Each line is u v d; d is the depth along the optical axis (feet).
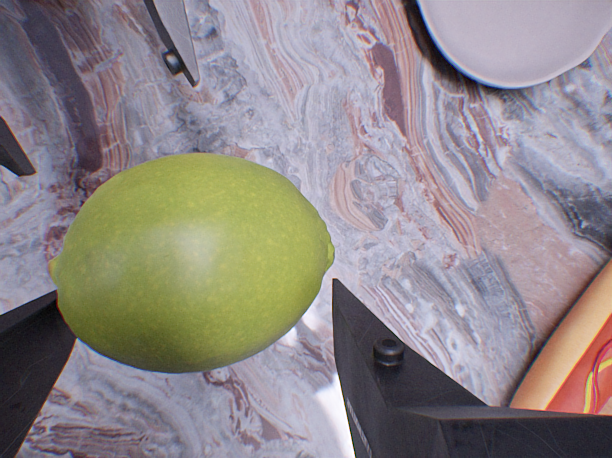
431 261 0.803
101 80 0.820
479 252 0.813
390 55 0.875
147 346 0.309
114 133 0.803
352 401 0.321
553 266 0.819
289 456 0.724
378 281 0.789
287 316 0.345
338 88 0.853
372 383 0.259
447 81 0.873
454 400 0.235
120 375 0.728
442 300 0.791
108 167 0.791
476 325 0.788
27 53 0.819
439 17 0.858
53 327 0.364
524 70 0.841
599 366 0.688
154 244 0.294
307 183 0.813
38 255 0.753
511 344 0.786
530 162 0.854
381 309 0.780
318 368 0.754
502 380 0.773
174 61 0.358
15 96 0.802
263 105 0.835
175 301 0.295
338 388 0.750
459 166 0.842
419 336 0.776
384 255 0.799
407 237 0.808
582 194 0.850
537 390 0.687
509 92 0.879
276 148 0.821
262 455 0.721
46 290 0.744
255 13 0.870
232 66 0.845
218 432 0.723
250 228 0.314
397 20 0.891
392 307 0.782
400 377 0.256
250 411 0.733
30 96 0.804
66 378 0.721
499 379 0.773
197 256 0.297
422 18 0.896
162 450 0.712
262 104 0.835
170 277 0.294
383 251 0.800
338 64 0.862
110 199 0.321
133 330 0.301
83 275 0.303
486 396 0.766
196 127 0.817
